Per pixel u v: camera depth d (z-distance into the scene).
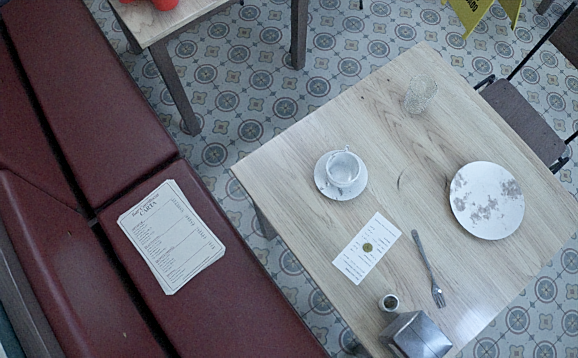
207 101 1.967
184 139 1.895
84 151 1.345
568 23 1.210
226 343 1.130
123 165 1.326
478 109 1.111
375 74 1.149
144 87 2.000
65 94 1.429
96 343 0.730
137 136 1.364
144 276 1.197
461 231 0.987
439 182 1.033
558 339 1.557
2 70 1.226
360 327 0.908
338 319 1.610
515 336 1.570
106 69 1.465
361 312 0.921
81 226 1.116
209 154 1.868
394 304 0.859
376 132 1.084
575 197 1.788
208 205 1.278
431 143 1.072
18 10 1.595
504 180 1.020
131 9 1.245
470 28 2.040
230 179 1.824
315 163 1.052
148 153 1.341
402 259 0.964
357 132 1.083
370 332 0.904
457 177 1.017
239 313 1.161
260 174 1.042
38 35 1.537
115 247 1.230
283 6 2.183
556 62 2.071
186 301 1.172
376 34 2.114
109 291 0.996
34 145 1.133
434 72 1.154
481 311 0.916
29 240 0.769
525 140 1.388
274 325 1.149
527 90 2.000
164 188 1.291
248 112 1.944
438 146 1.069
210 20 2.150
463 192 1.014
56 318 0.712
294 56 1.925
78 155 1.340
